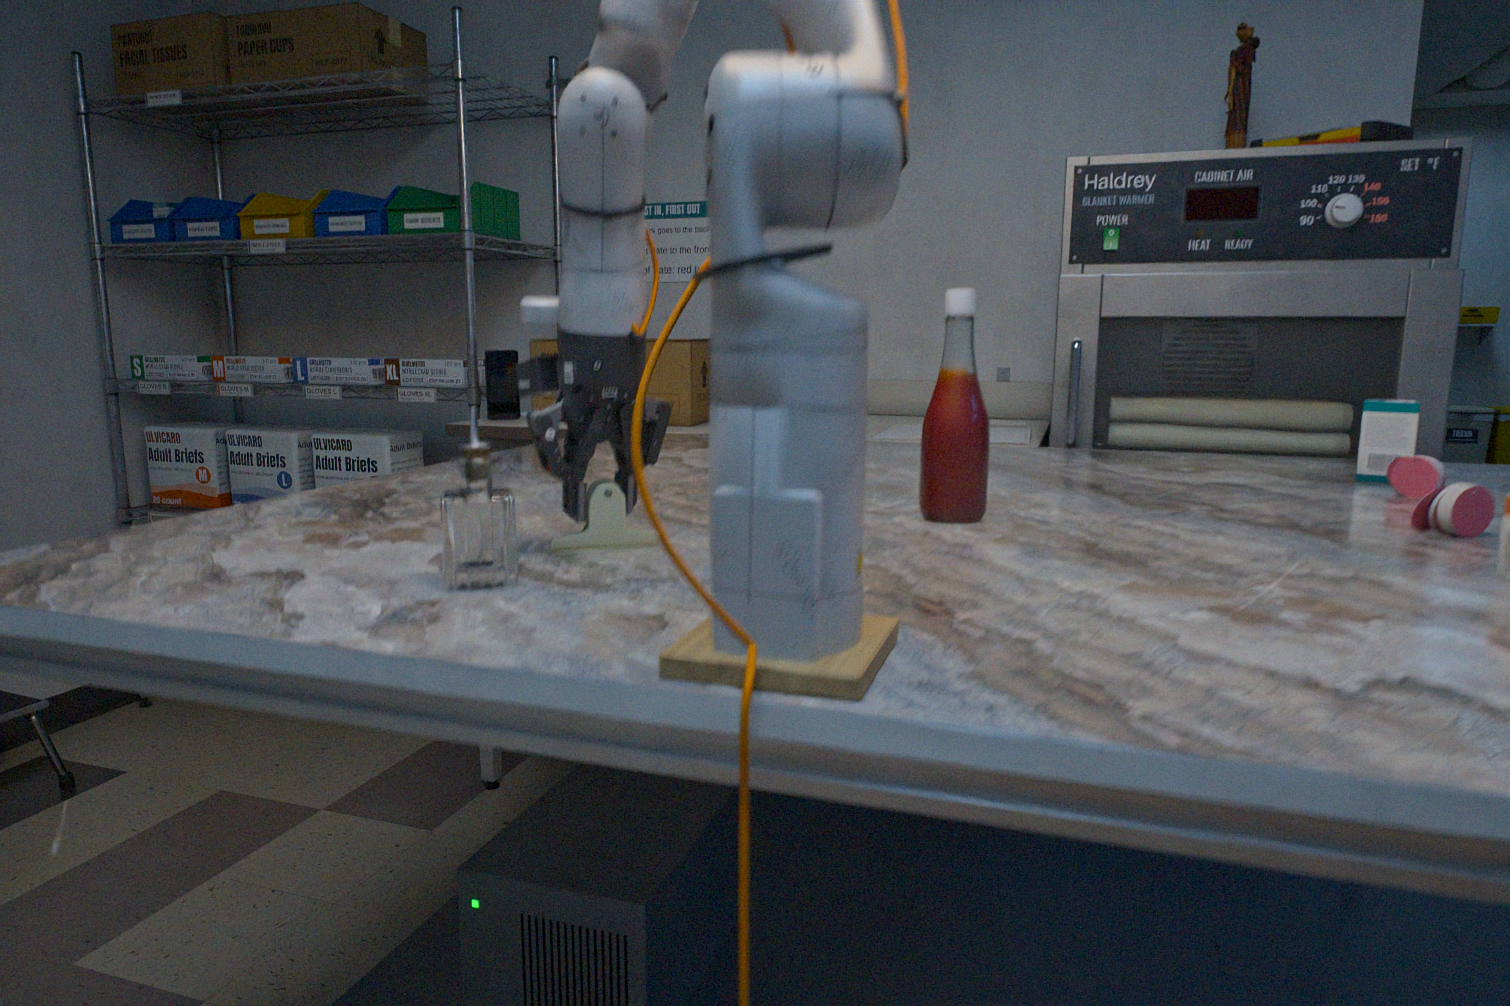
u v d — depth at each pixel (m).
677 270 2.676
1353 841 0.470
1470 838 0.447
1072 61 2.286
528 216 2.796
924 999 1.325
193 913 1.907
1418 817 0.444
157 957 1.773
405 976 1.368
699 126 2.595
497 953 1.239
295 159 3.018
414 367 2.493
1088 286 1.744
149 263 2.963
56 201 2.688
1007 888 1.589
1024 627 0.671
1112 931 1.476
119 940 1.822
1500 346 7.132
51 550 0.894
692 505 1.136
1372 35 2.094
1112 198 1.747
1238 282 1.668
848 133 0.511
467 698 0.601
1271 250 1.681
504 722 0.615
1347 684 0.564
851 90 0.511
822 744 0.530
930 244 2.454
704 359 2.259
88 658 0.723
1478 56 5.693
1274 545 0.933
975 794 0.525
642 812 1.382
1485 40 5.385
